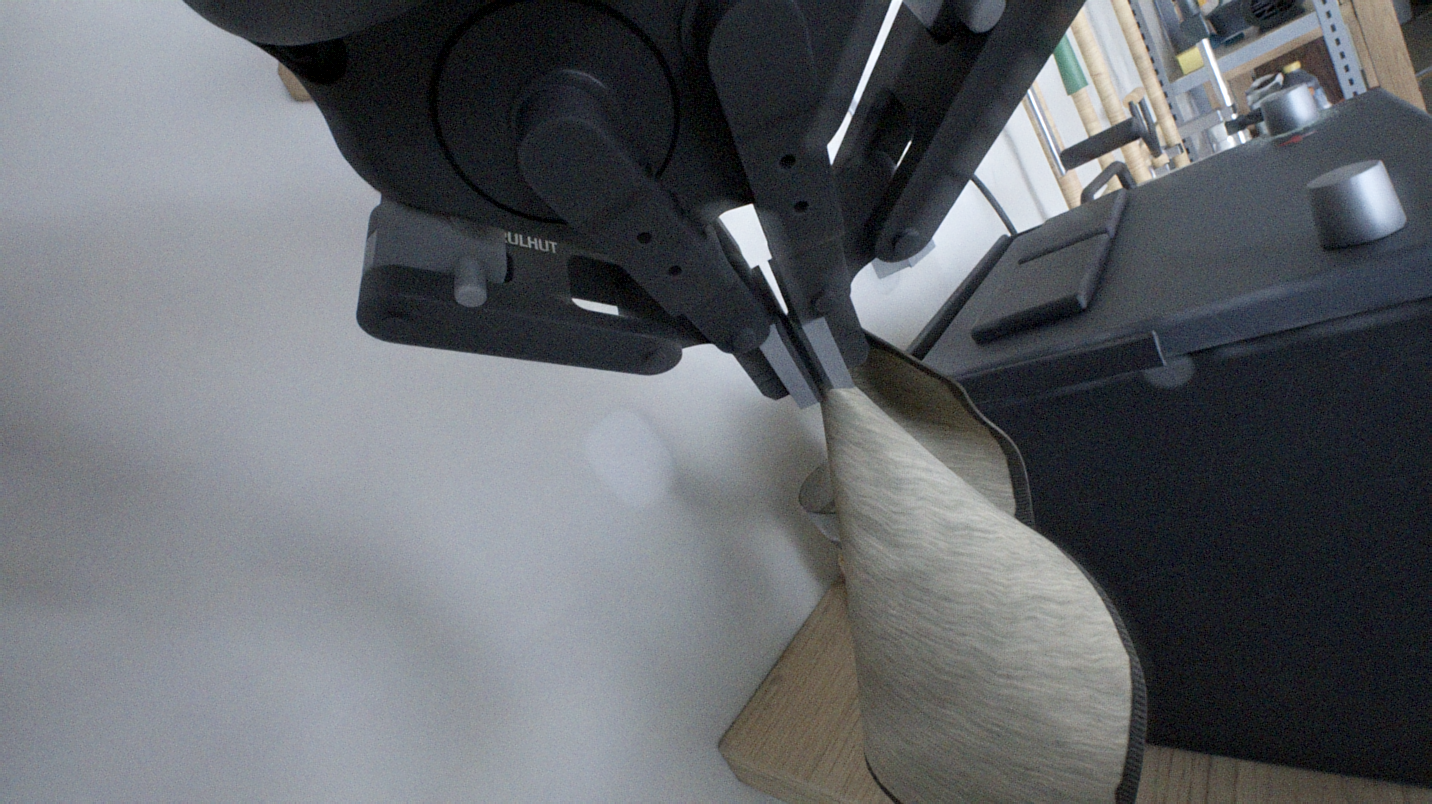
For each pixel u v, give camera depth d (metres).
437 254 0.098
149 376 0.273
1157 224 0.273
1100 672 0.144
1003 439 0.163
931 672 0.159
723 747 0.408
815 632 0.468
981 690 0.152
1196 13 1.572
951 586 0.148
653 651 0.401
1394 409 0.166
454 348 0.107
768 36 0.067
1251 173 0.268
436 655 0.321
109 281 0.271
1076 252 0.271
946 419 0.172
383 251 0.096
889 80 0.103
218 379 0.288
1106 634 0.146
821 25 0.076
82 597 0.246
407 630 0.315
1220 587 0.216
